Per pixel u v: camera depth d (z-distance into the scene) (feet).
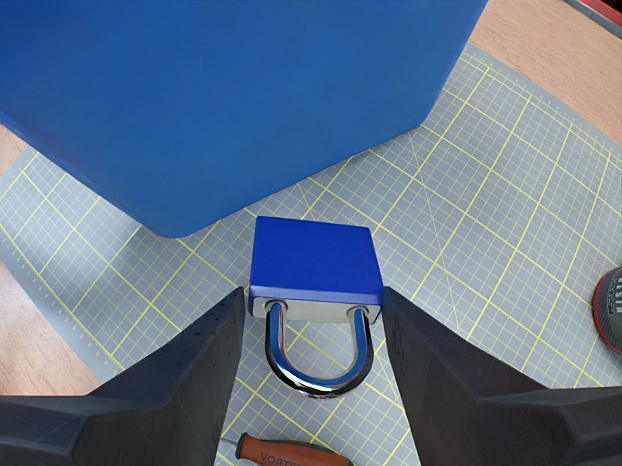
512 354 0.801
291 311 0.377
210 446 0.269
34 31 0.267
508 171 0.947
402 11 0.512
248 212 0.905
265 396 0.776
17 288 0.849
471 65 1.063
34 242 0.879
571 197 0.927
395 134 0.955
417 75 0.721
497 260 0.871
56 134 0.398
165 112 0.476
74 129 0.406
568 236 0.891
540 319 0.826
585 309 0.831
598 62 1.116
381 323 0.826
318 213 0.905
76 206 0.911
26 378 0.777
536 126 0.997
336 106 0.689
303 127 0.702
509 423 0.169
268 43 0.456
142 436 0.168
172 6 0.333
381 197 0.919
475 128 0.987
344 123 0.767
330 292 0.373
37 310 0.833
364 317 0.369
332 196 0.919
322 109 0.675
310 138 0.756
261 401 0.773
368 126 0.835
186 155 0.592
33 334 0.813
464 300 0.841
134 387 0.206
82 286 0.845
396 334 0.330
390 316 0.348
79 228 0.892
